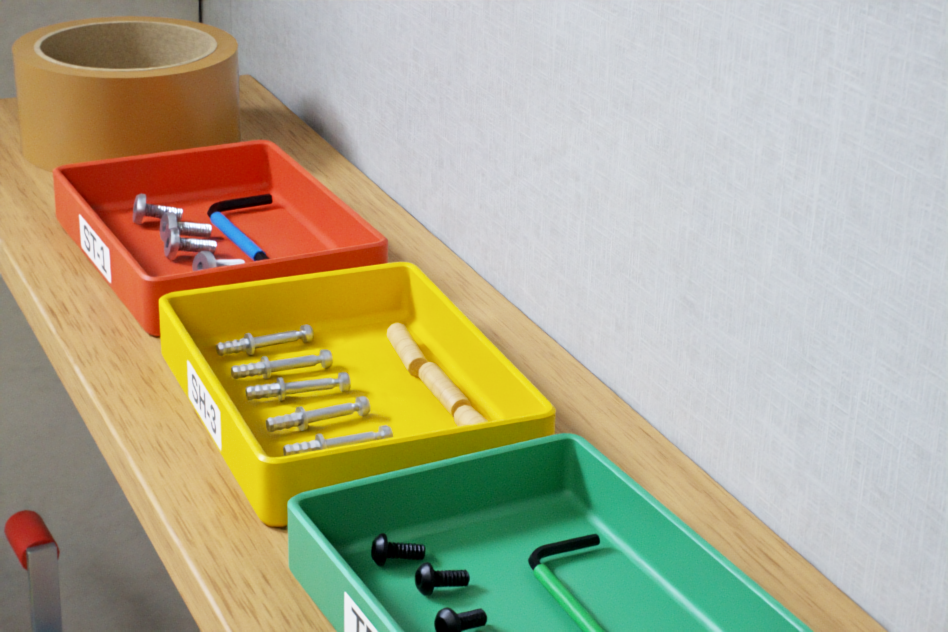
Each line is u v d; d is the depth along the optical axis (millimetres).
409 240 752
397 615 497
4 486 1098
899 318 481
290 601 507
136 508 578
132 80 788
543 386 632
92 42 863
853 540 517
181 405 613
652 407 614
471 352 620
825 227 505
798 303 523
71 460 1109
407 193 789
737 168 542
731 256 553
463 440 553
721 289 561
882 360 491
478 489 541
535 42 652
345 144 851
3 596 1127
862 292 494
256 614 501
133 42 870
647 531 519
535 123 662
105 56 869
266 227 753
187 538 536
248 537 537
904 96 465
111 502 1132
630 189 604
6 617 1134
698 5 548
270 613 502
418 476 529
